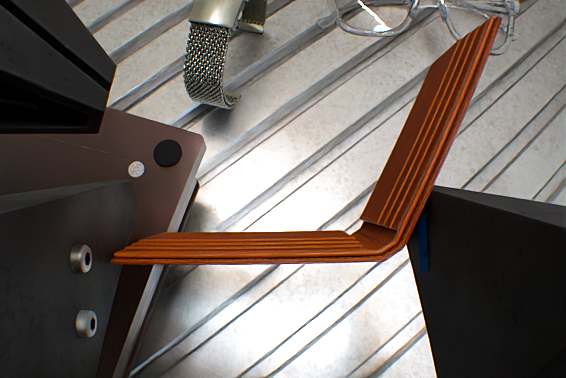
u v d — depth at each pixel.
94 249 0.101
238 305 0.239
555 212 0.069
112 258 0.114
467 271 0.087
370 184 0.247
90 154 0.184
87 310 0.092
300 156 0.253
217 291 0.230
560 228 0.055
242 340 0.222
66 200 0.086
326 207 0.243
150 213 0.176
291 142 0.256
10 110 0.091
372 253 0.111
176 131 0.187
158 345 0.222
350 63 0.275
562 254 0.055
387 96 0.264
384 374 0.215
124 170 0.182
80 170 0.182
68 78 0.085
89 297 0.097
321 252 0.112
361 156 0.252
